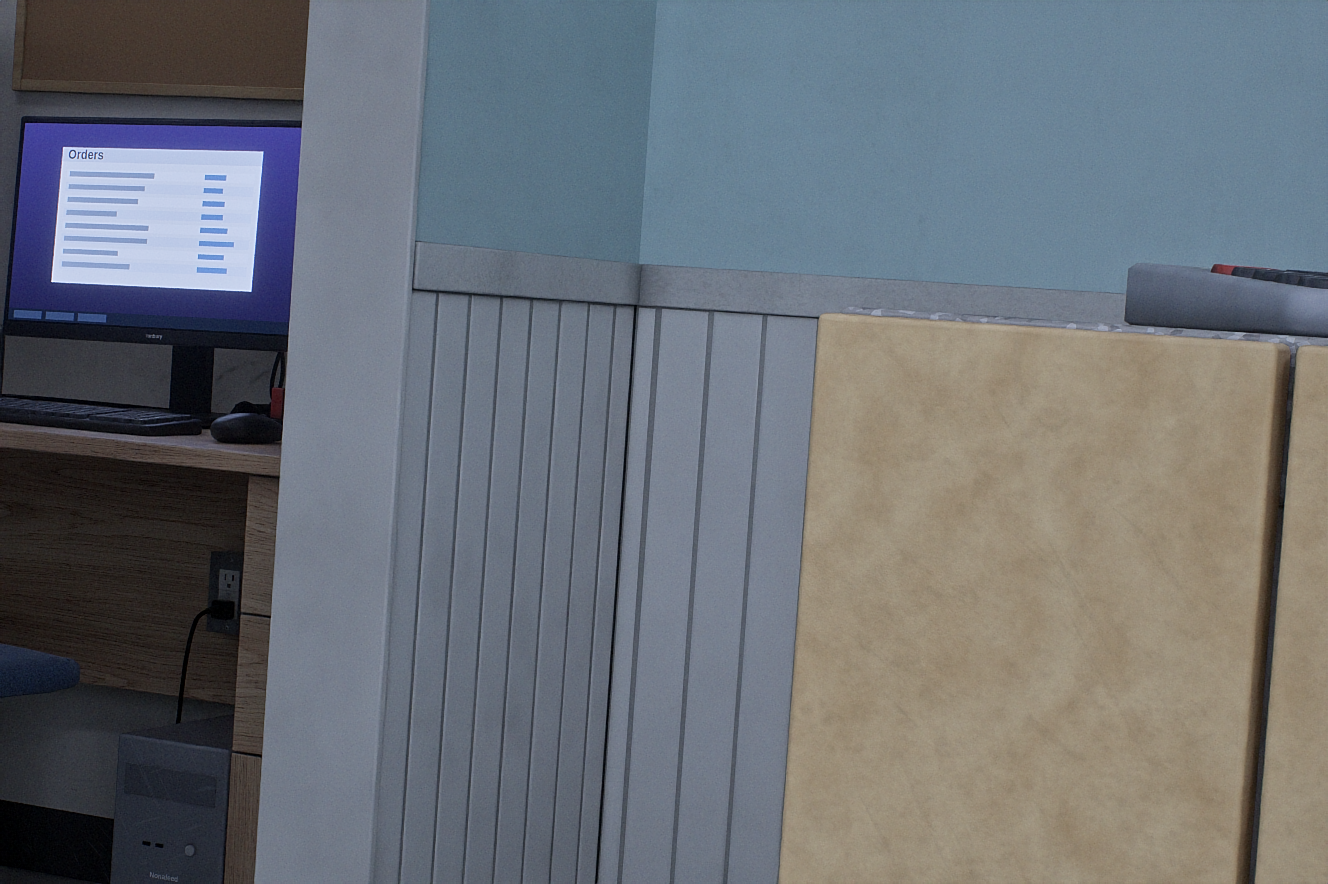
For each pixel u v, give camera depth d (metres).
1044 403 0.665
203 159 3.901
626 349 3.032
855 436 0.686
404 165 2.598
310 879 2.650
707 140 3.005
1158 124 2.791
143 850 3.555
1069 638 0.663
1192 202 2.777
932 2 2.893
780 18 2.967
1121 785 0.658
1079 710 0.662
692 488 3.018
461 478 2.730
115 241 3.957
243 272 3.861
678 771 3.029
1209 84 2.769
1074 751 0.663
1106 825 0.660
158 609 4.094
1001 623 0.670
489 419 2.770
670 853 3.034
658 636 3.037
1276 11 2.739
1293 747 0.641
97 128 3.983
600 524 3.013
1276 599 0.671
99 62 4.311
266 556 3.397
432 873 2.744
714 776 3.009
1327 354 0.636
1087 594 0.661
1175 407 0.652
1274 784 0.642
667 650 3.032
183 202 3.911
